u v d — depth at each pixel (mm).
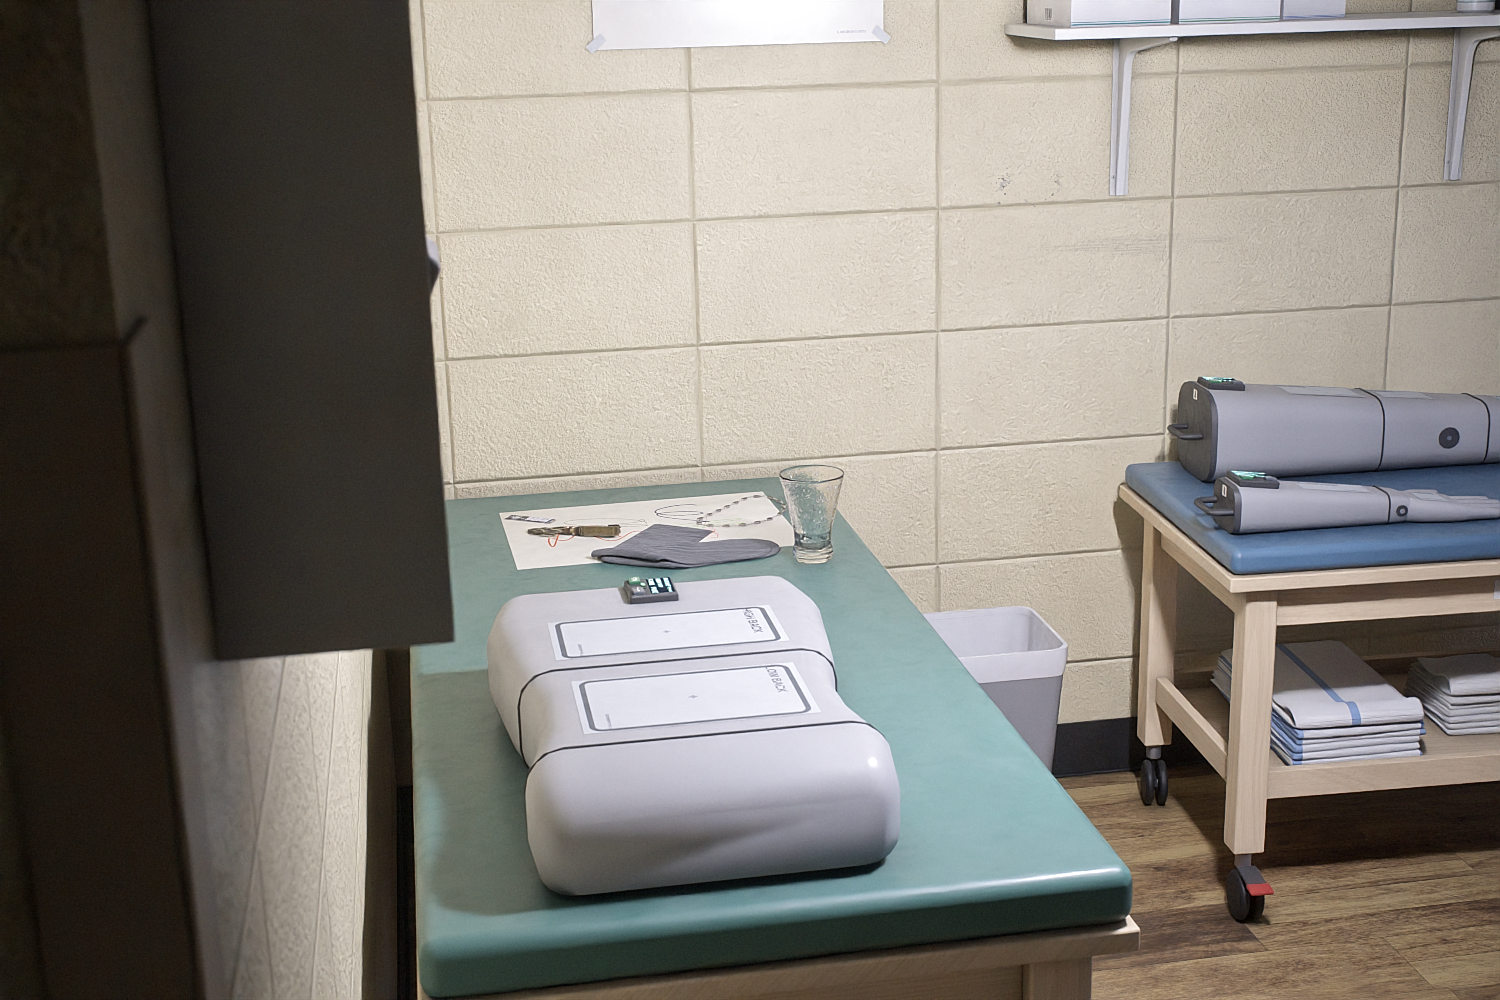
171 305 753
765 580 2244
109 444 621
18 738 642
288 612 817
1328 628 3469
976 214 3140
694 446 3159
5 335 610
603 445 3131
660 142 3015
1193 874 3072
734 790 1745
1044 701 3074
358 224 779
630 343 3093
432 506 816
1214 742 2996
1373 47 3187
